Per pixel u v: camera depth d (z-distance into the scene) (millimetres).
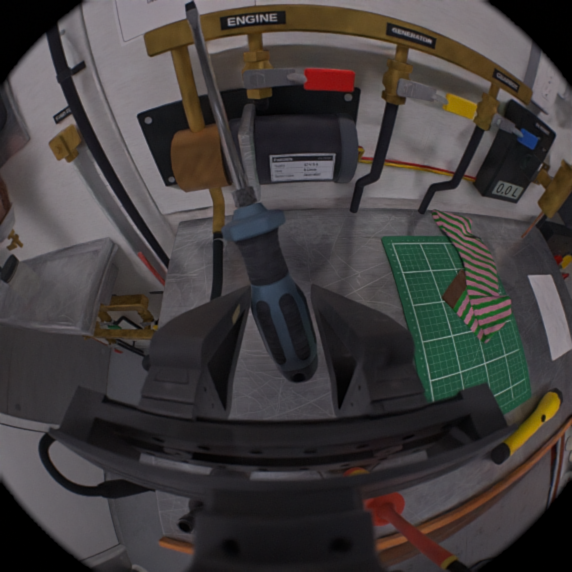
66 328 284
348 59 170
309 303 293
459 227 335
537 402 188
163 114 203
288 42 154
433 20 99
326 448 54
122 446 60
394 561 123
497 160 231
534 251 330
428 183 324
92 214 322
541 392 194
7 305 326
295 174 215
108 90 158
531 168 194
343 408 90
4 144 121
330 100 210
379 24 97
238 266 323
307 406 234
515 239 345
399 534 137
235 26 102
